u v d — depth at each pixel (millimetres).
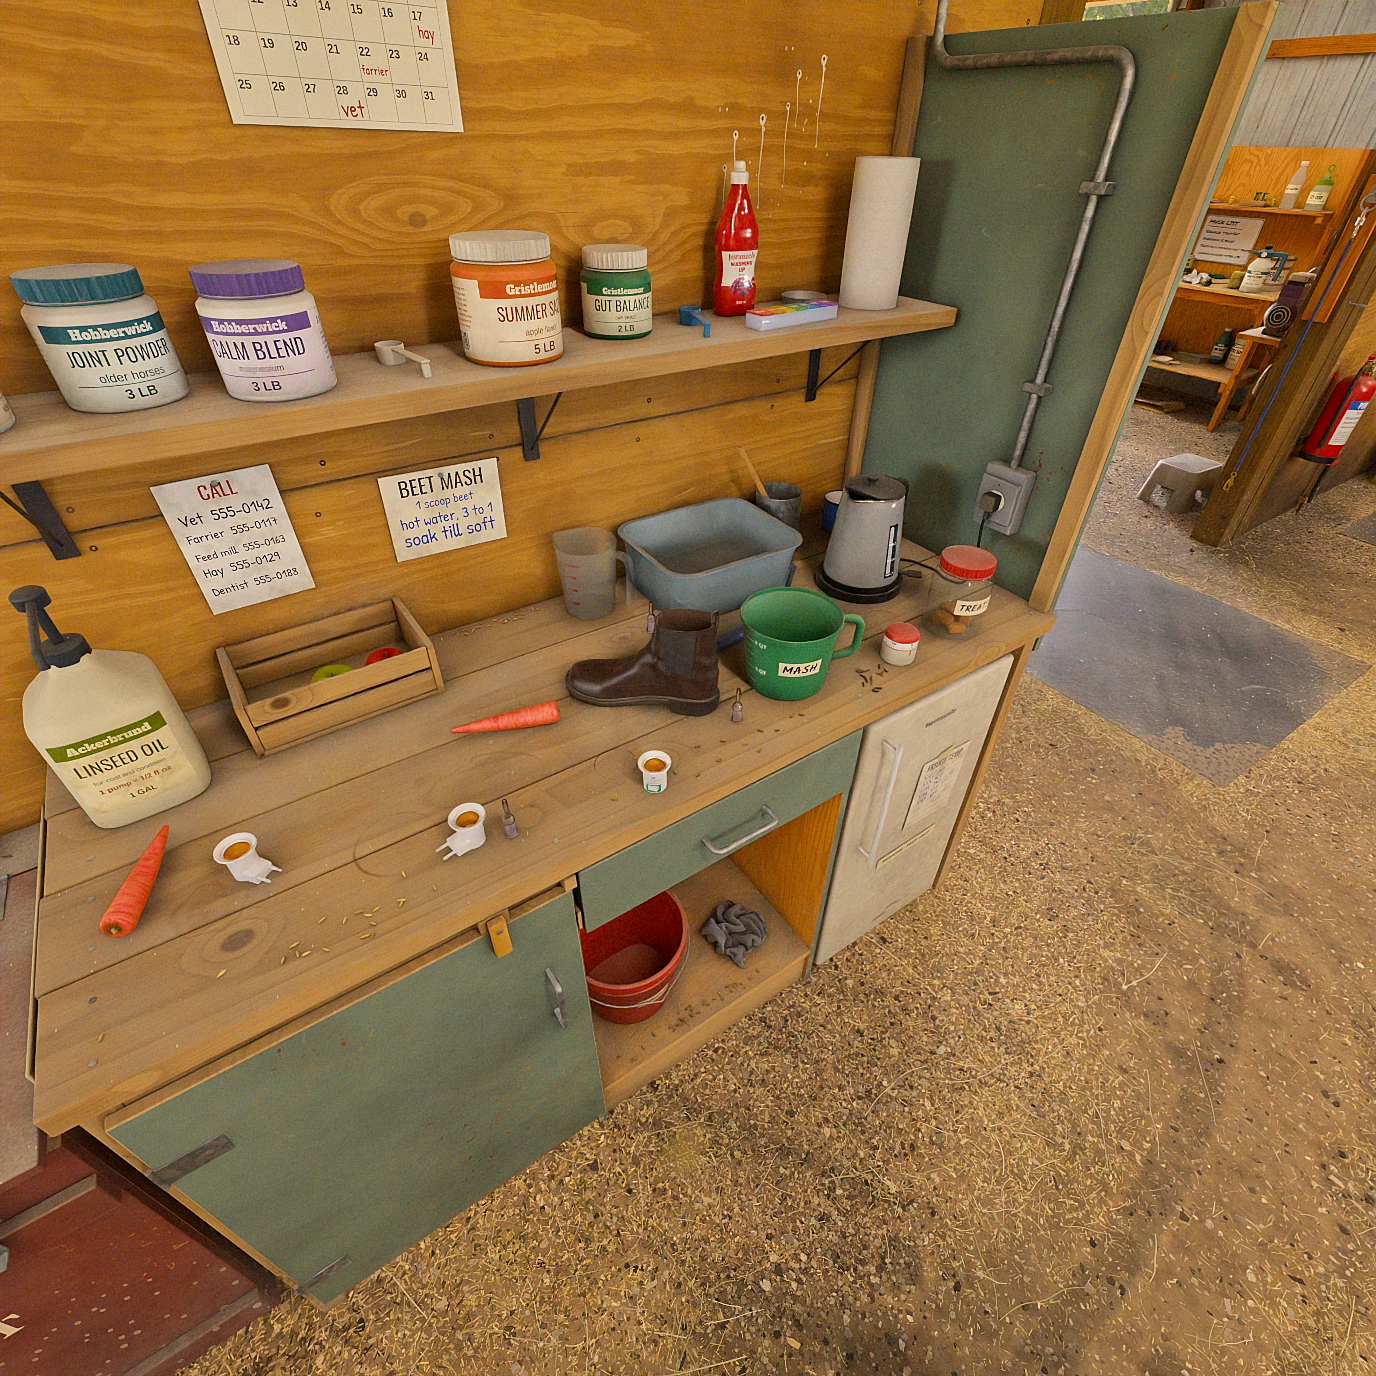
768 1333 1243
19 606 824
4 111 745
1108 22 1034
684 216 1207
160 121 811
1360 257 2852
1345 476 4287
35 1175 790
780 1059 1609
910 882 1801
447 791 1029
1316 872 2037
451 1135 1139
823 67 1206
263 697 1175
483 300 926
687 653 1090
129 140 805
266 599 1142
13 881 1037
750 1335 1240
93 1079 714
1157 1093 1562
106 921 817
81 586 998
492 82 964
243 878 899
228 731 1124
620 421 1340
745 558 1338
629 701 1174
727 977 1612
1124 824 2171
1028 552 1432
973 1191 1413
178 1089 771
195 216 868
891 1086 1567
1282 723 2551
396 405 889
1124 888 1986
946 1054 1623
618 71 1041
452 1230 1353
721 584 1344
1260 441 3329
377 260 995
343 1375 1194
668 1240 1344
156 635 1083
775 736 1131
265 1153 901
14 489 900
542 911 966
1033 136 1168
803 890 1599
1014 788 2285
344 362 993
